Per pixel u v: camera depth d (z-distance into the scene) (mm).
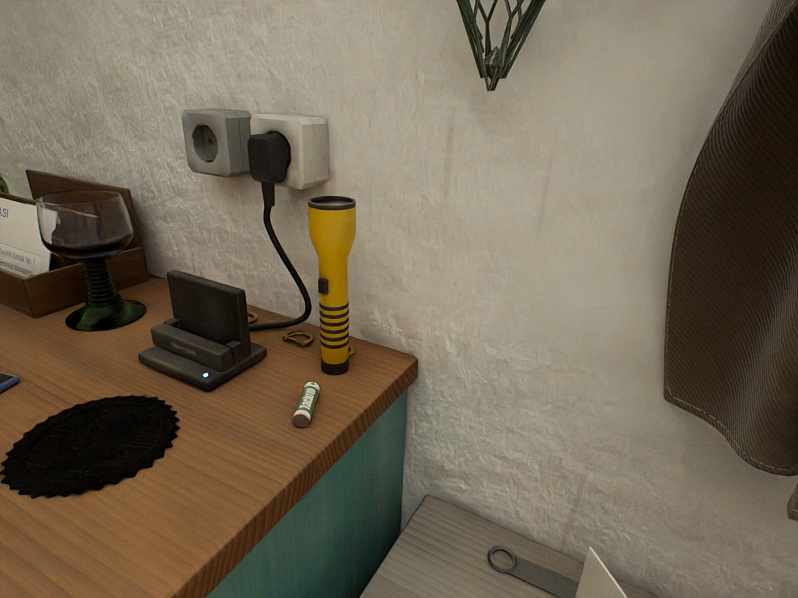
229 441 381
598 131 366
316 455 373
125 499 325
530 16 329
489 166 415
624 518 467
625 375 419
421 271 485
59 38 638
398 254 492
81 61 632
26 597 262
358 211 498
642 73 340
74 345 509
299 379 465
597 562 376
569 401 453
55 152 734
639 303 393
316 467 374
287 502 348
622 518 468
